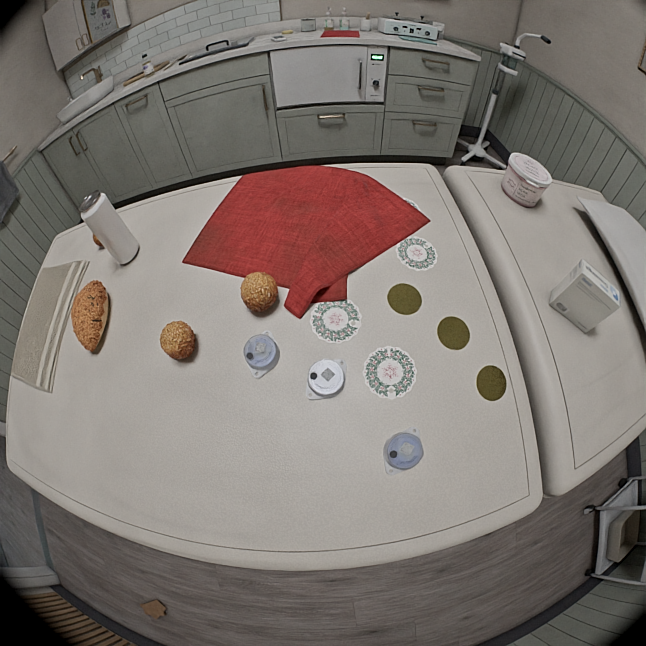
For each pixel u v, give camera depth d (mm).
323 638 496
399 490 274
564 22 586
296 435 308
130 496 245
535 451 288
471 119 1836
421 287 405
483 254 484
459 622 494
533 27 852
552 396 322
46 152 870
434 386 335
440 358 353
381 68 1070
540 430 322
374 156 1660
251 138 1367
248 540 240
